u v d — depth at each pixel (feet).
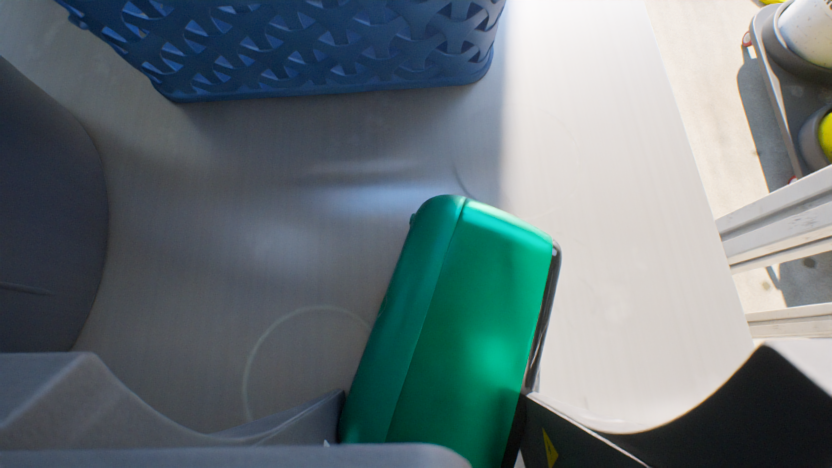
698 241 0.574
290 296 0.559
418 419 0.381
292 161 0.629
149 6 0.478
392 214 0.597
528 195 0.603
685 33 4.392
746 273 3.510
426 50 0.584
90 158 0.597
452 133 0.641
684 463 0.171
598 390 0.512
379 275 0.567
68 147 0.552
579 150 0.626
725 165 3.857
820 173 0.806
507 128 0.642
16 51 0.713
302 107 0.662
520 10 0.722
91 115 0.665
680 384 0.512
